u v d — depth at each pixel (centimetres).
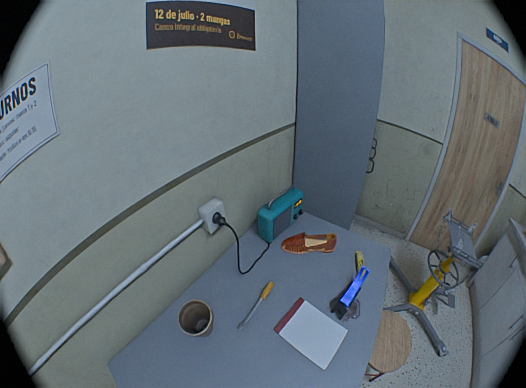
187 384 32.7
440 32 58.9
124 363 31.5
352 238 79.8
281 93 77.7
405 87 107.6
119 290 34.2
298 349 43.1
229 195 69.2
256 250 76.5
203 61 40.4
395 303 111.1
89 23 12.0
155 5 21.7
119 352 34.7
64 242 20.7
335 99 77.8
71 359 16.3
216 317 52.2
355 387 30.9
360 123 75.7
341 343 43.4
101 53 18.0
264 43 56.7
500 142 53.4
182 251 55.4
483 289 64.1
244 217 82.8
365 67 61.4
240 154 67.5
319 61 72.6
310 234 83.4
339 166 93.0
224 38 42.0
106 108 24.3
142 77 28.7
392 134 134.7
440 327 78.7
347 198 98.1
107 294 32.1
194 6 29.5
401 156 137.1
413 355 71.7
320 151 96.2
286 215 78.2
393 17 80.8
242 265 70.2
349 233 82.6
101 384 24.2
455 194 108.5
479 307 60.1
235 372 37.9
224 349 43.6
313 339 45.3
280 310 54.8
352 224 192.9
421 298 91.8
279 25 59.0
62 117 15.8
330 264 69.1
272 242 80.1
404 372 64.5
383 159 150.6
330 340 44.3
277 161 93.9
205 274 66.0
